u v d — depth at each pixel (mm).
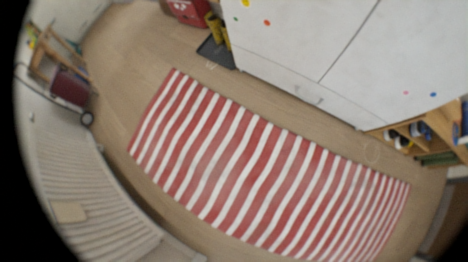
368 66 326
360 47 297
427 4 107
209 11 915
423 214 380
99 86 839
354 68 365
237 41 562
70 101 479
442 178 464
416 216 401
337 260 398
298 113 775
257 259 453
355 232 479
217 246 484
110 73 886
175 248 397
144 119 742
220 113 767
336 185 617
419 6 124
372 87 377
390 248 335
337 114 658
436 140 400
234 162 676
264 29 430
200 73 867
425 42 161
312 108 785
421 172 561
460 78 114
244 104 794
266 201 600
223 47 934
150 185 599
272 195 612
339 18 268
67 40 778
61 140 240
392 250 315
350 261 372
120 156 643
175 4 812
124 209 347
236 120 753
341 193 596
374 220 491
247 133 730
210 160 676
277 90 825
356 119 595
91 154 434
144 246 232
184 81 838
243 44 561
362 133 723
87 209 151
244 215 569
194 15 862
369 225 483
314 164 665
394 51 238
